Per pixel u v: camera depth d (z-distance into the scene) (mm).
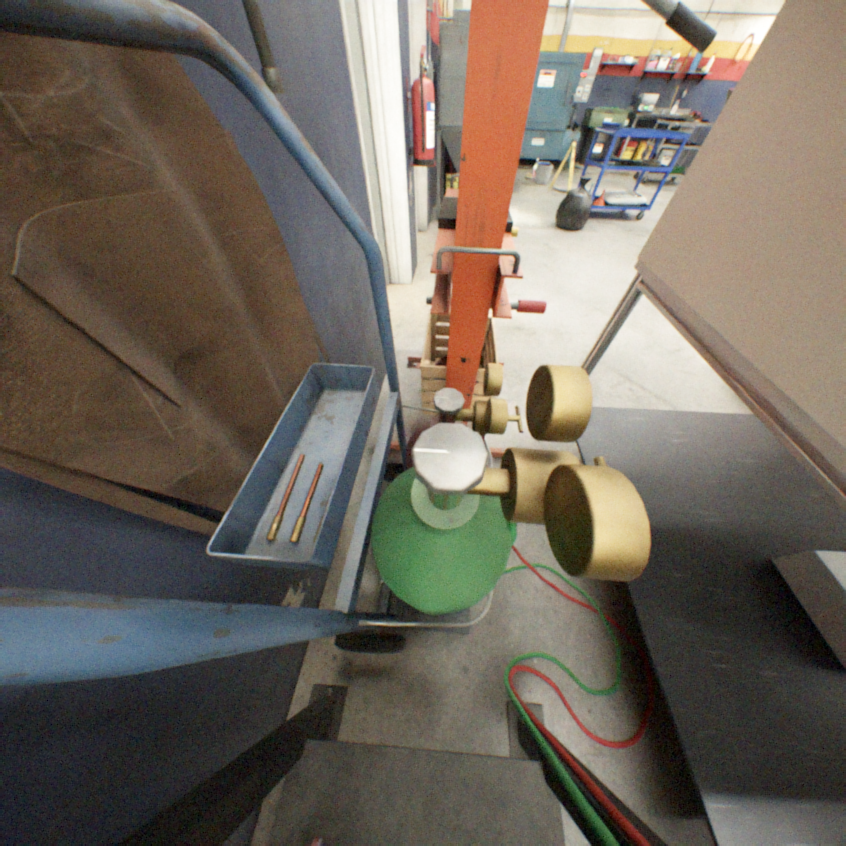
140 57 267
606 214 3855
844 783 527
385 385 1511
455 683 759
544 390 183
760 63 430
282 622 189
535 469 190
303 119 596
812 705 595
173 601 118
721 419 1124
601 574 121
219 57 229
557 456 200
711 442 1047
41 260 209
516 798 518
